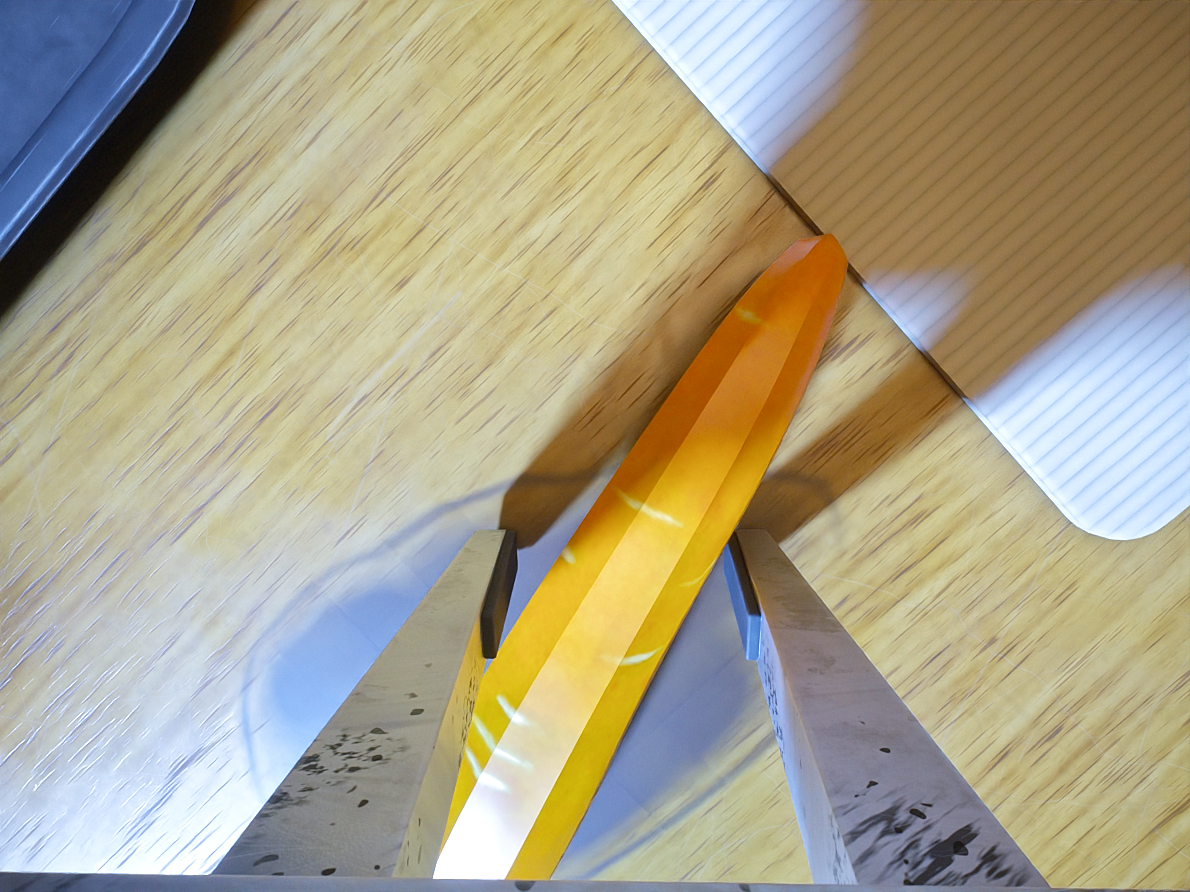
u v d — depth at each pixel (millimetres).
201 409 171
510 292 167
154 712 176
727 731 171
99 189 169
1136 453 161
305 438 171
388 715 106
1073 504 162
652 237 165
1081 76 156
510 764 143
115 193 169
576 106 164
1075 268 159
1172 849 169
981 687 169
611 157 164
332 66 165
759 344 137
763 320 137
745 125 159
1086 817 170
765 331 137
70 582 175
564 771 142
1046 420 161
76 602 175
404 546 172
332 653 173
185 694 176
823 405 166
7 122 165
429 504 171
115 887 55
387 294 168
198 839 178
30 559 175
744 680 170
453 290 167
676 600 143
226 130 167
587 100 163
